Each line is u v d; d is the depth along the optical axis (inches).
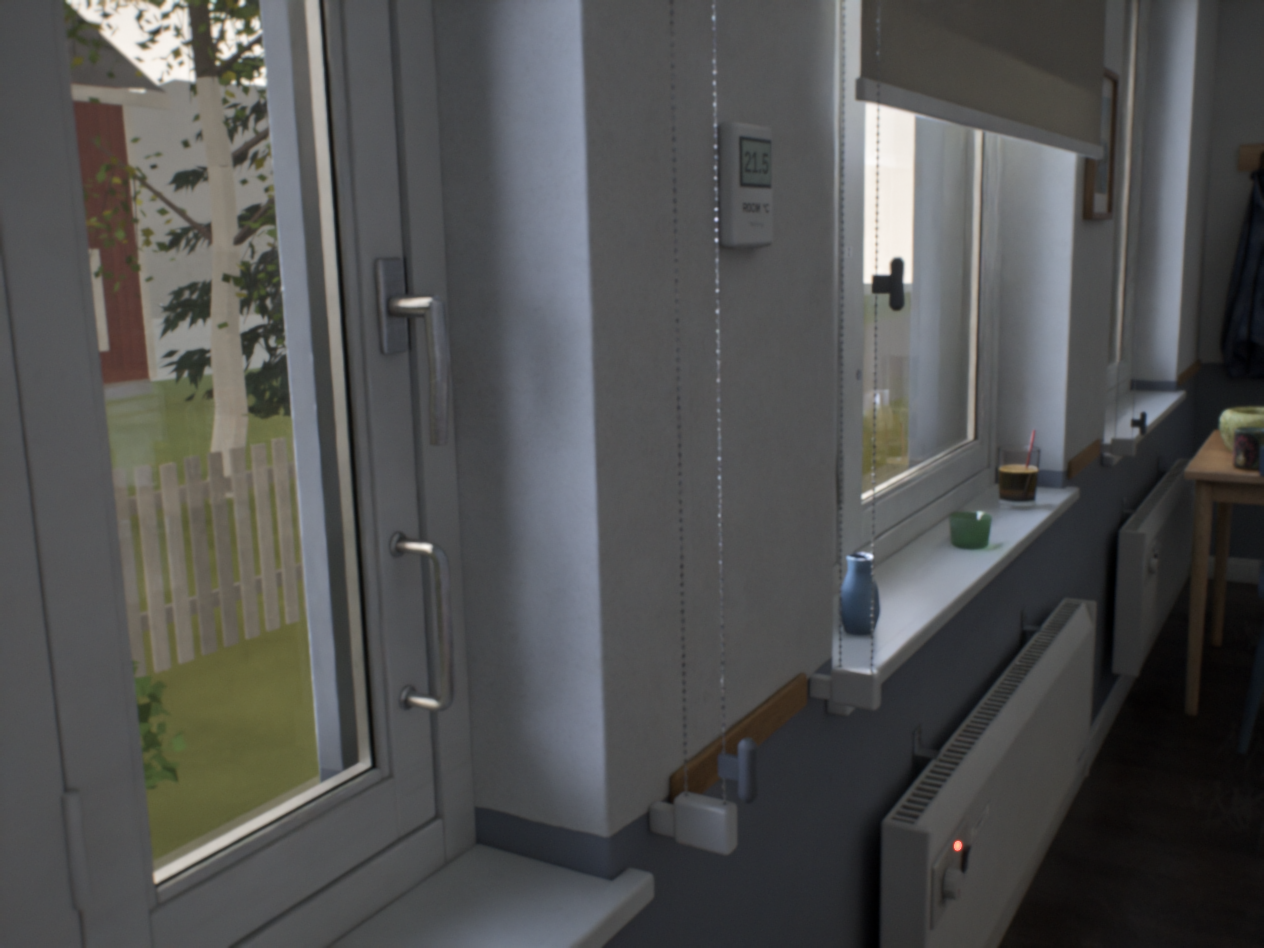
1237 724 139.53
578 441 41.36
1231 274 184.37
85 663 31.80
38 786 30.72
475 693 45.63
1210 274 190.54
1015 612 96.22
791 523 55.94
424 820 44.30
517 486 42.98
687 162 45.01
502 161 40.97
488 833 46.50
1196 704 141.88
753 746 43.35
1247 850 111.27
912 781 75.36
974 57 69.96
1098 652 131.50
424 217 41.71
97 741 32.28
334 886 40.40
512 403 42.48
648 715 45.48
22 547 29.88
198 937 35.69
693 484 47.27
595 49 39.21
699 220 46.14
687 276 45.64
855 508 80.95
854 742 65.57
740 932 54.26
